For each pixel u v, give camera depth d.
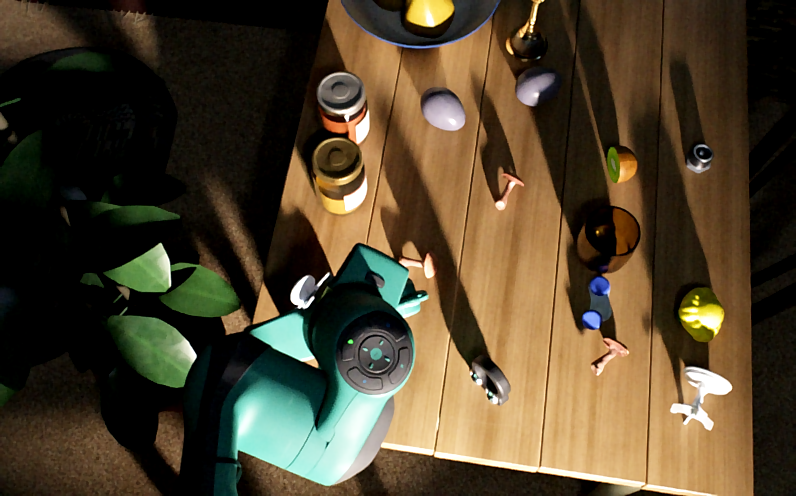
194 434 0.680
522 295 1.198
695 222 1.245
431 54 1.364
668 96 1.334
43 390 1.903
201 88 2.230
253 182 2.118
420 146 1.295
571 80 1.345
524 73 1.290
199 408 0.700
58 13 2.327
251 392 0.717
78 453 1.847
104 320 1.364
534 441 1.115
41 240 1.290
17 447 1.851
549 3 1.407
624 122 1.314
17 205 1.045
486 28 1.385
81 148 2.150
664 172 1.279
